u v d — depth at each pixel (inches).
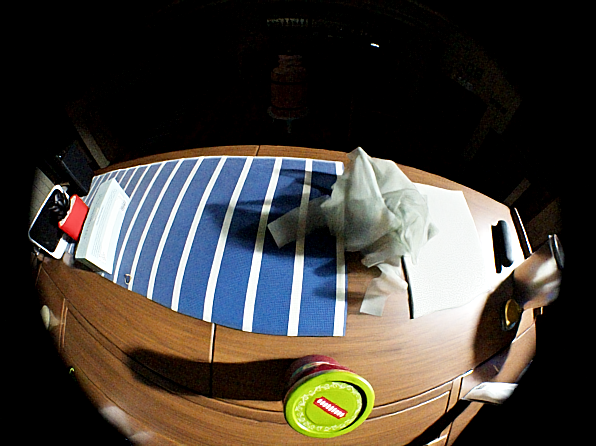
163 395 6.12
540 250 6.35
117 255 10.42
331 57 83.60
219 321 9.27
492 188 38.56
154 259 10.67
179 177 14.17
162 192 13.44
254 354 8.64
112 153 63.80
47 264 7.80
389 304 10.10
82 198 13.51
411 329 9.24
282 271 10.89
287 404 3.70
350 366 8.38
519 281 8.72
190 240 11.53
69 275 8.39
